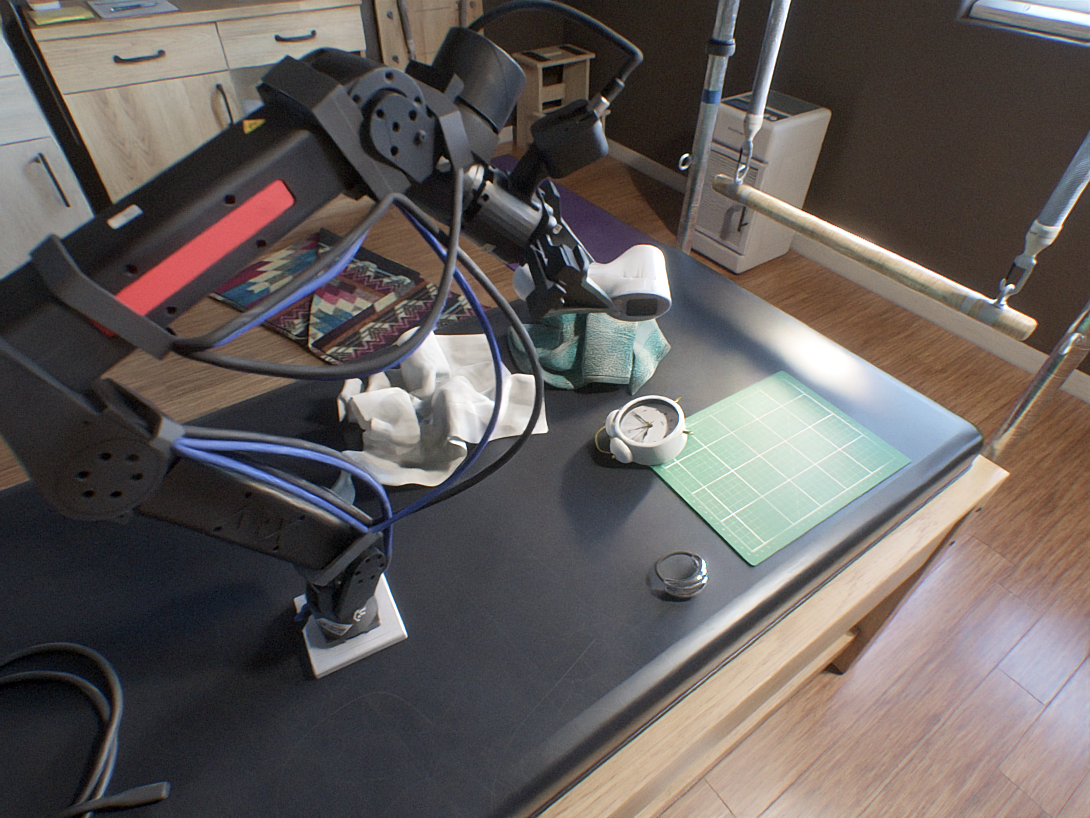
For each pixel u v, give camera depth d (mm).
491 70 415
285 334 2061
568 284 467
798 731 1197
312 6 2156
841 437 857
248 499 440
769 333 1034
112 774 546
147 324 326
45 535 725
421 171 399
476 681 610
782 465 818
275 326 2083
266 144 338
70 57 1893
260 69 2500
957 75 1860
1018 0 1722
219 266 345
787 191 2239
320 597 579
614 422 844
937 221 2063
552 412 888
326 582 544
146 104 2066
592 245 2533
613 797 597
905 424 881
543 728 579
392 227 2638
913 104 1988
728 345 1008
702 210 2391
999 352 2048
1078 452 1746
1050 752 1177
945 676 1279
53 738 567
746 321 1058
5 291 306
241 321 347
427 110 405
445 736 573
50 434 306
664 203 2844
